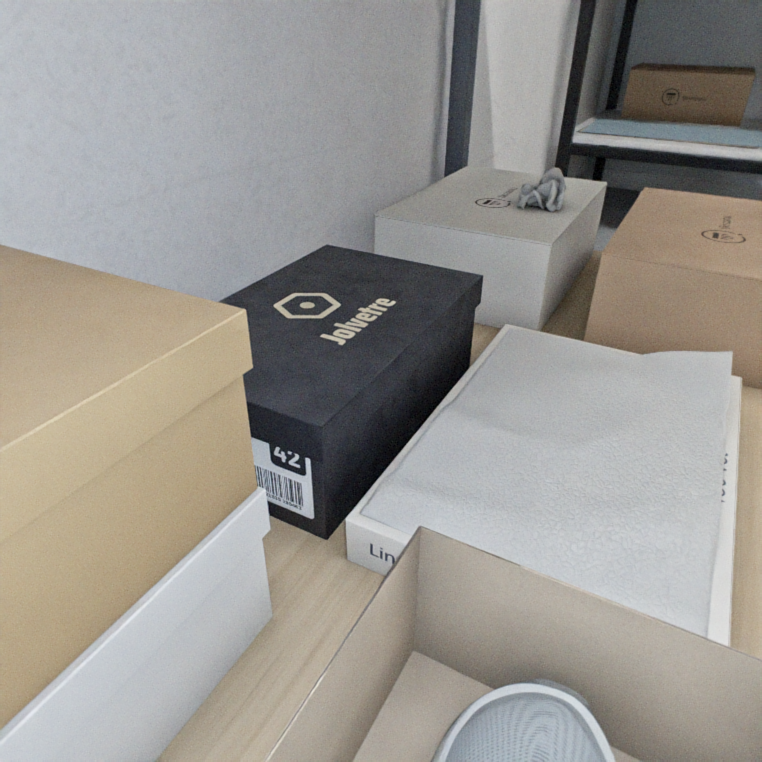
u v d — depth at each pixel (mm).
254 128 673
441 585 357
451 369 665
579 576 402
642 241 740
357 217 927
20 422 217
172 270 619
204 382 288
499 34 1251
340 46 774
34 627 241
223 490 332
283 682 384
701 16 2090
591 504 457
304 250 823
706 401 577
